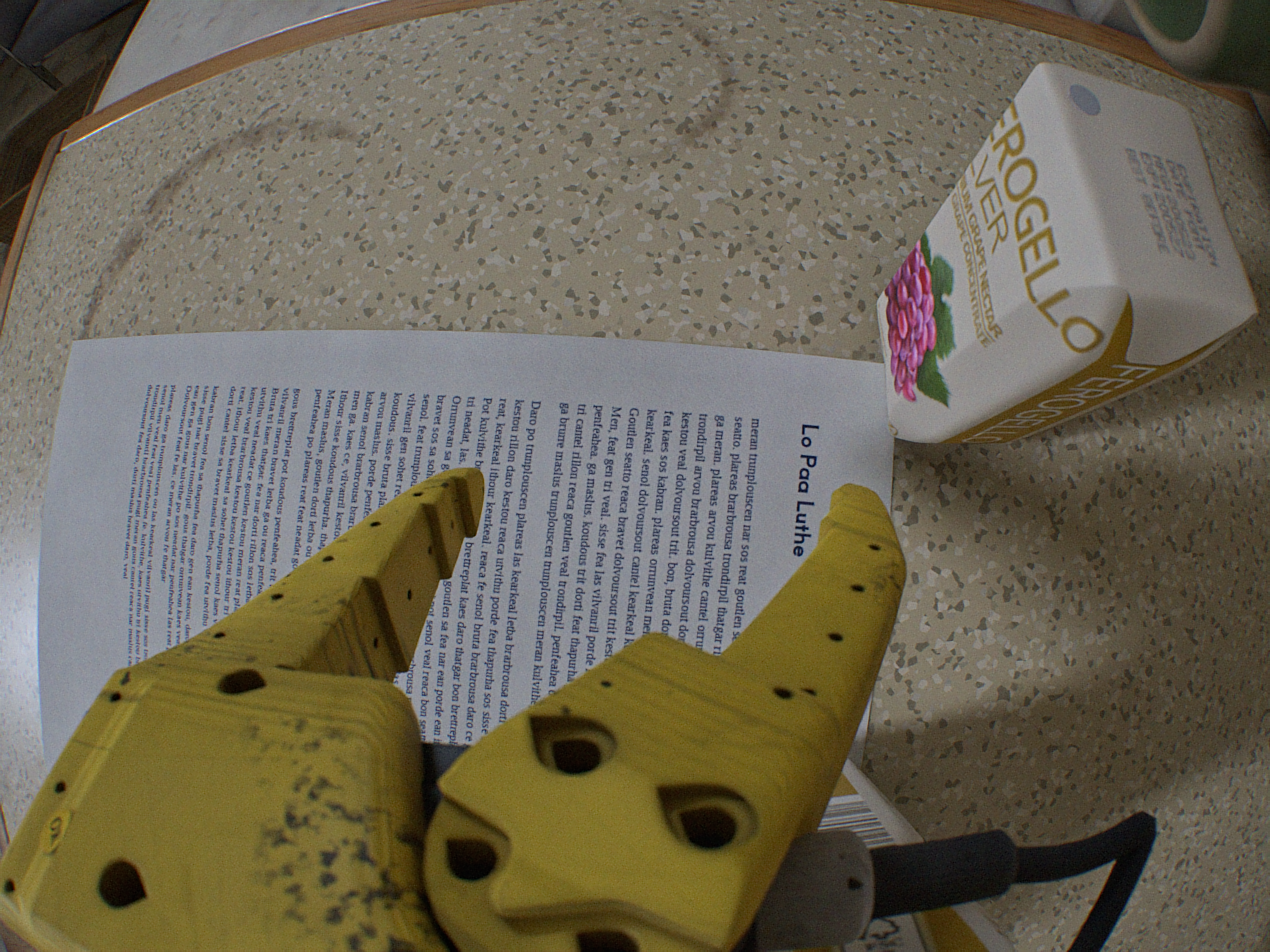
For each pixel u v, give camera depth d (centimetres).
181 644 6.4
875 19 18.1
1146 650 15.1
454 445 17.5
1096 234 6.5
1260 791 13.7
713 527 16.7
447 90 19.1
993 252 9.0
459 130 18.8
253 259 19.0
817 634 6.9
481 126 18.7
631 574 16.7
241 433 18.2
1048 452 16.1
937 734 15.5
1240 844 13.5
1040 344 8.6
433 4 19.7
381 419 17.8
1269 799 13.6
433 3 19.7
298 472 17.8
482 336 17.8
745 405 16.9
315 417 18.0
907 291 13.2
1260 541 14.9
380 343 18.0
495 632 16.8
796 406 16.8
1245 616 14.7
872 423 16.6
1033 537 15.9
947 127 17.4
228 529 17.9
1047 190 7.3
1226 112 16.6
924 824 15.2
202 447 18.3
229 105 20.2
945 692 15.6
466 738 16.6
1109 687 15.1
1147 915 13.7
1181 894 13.6
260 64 20.3
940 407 12.9
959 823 15.1
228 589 17.6
